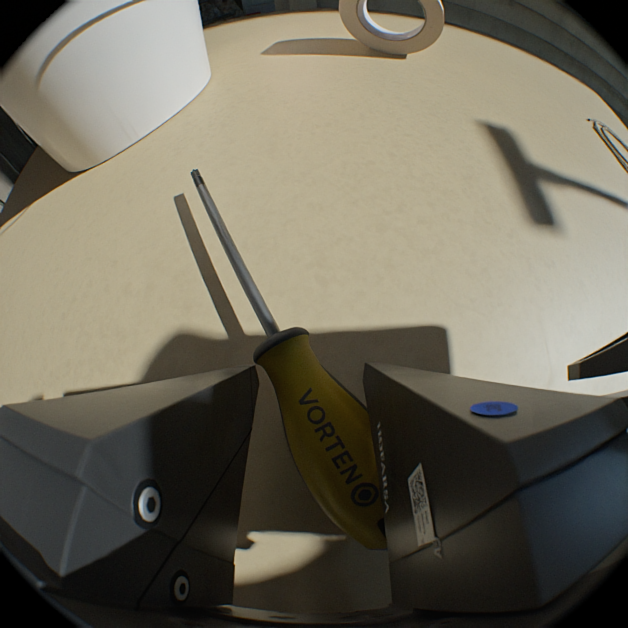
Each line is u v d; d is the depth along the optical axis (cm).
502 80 22.8
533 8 28.1
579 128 20.5
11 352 14.2
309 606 9.1
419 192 16.2
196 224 16.2
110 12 6.9
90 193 18.4
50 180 20.7
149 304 14.7
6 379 13.4
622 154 20.0
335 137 18.0
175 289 14.9
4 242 18.7
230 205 16.4
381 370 8.3
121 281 15.3
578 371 5.6
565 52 39.5
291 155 17.6
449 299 14.0
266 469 11.9
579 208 15.9
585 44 28.8
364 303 14.1
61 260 16.4
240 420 8.3
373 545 8.1
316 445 9.0
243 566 10.1
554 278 14.1
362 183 16.5
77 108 12.6
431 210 15.7
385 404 7.5
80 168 19.2
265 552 10.4
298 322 14.0
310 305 14.2
